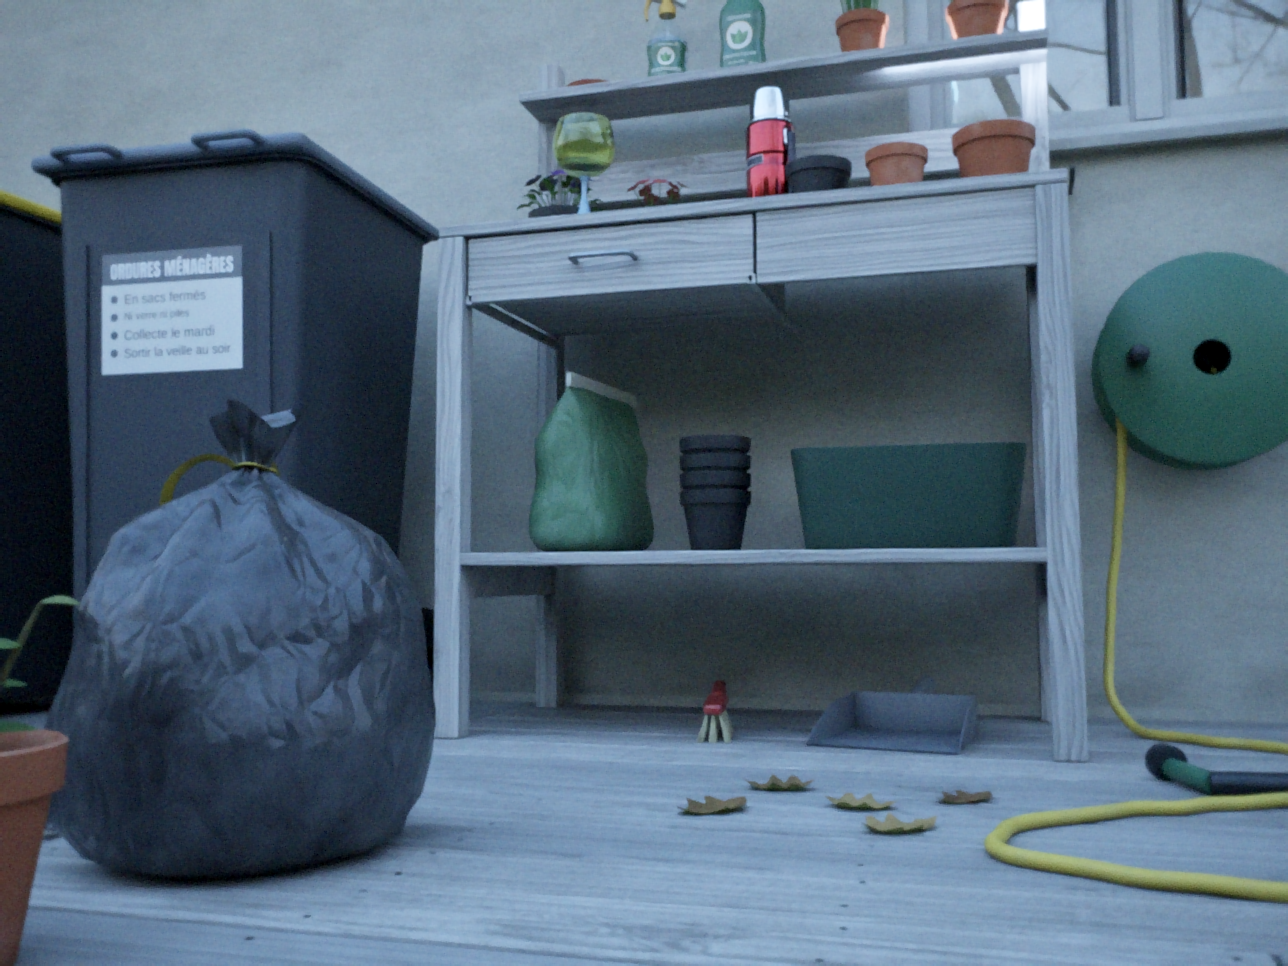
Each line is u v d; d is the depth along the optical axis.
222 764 0.987
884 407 2.316
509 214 2.572
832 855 1.121
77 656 1.050
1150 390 1.999
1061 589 1.682
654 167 2.405
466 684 1.954
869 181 2.359
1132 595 2.165
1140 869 1.002
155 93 2.857
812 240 1.833
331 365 2.033
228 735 0.991
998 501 1.788
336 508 2.064
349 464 2.106
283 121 2.750
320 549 1.101
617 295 2.003
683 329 2.442
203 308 1.946
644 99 2.355
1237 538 2.124
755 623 2.352
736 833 1.229
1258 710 2.093
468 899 0.974
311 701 1.031
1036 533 2.129
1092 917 0.917
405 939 0.876
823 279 1.830
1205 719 2.115
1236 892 0.965
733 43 2.303
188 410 1.947
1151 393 1.998
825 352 2.357
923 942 0.856
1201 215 2.184
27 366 2.249
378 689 1.085
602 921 0.911
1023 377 2.248
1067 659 1.672
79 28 2.936
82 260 1.995
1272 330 1.954
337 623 1.066
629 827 1.261
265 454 1.156
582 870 1.069
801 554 1.791
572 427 1.992
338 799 1.042
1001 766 1.627
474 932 0.885
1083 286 2.231
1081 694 1.663
